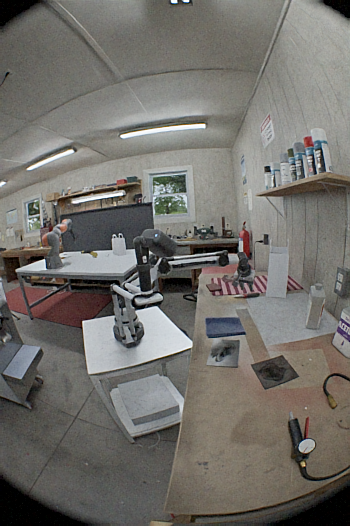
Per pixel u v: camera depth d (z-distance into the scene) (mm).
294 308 822
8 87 586
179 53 856
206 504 85
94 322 1030
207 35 629
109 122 1977
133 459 628
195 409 374
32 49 345
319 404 282
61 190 3987
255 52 748
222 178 3555
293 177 819
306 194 940
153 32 586
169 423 878
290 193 1078
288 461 152
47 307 2796
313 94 540
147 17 420
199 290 1188
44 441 553
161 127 2248
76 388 1231
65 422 822
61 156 2575
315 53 317
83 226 3249
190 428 313
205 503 89
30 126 1407
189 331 2236
